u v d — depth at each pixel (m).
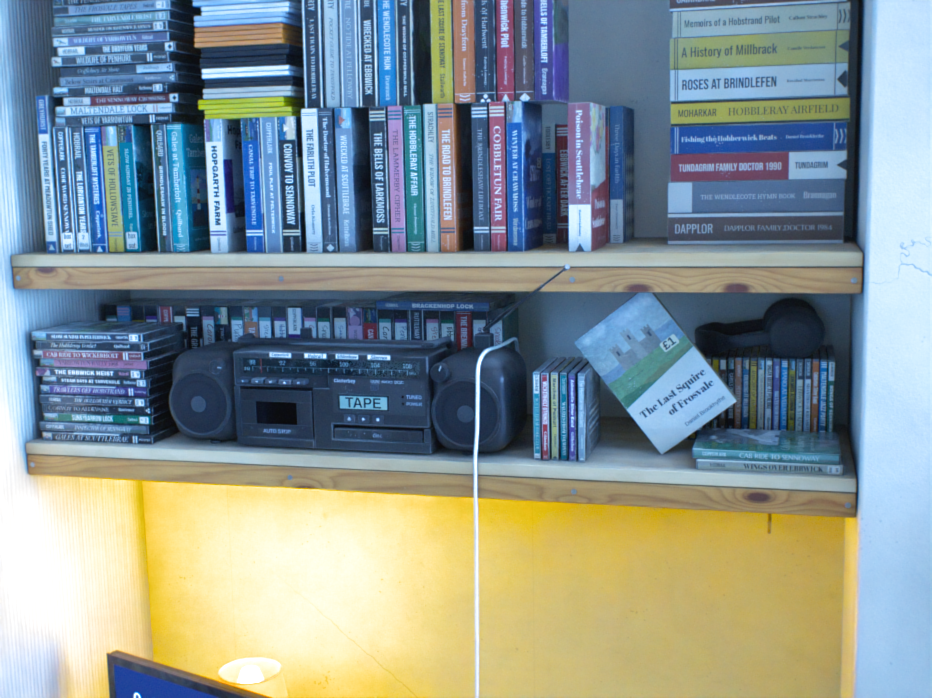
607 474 1.635
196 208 1.795
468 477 1.690
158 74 1.759
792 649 1.948
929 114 1.452
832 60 1.638
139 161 1.792
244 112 1.733
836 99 1.642
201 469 1.799
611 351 1.691
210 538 2.200
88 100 1.791
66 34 1.775
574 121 1.601
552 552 2.031
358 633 2.150
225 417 1.795
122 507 2.156
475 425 1.674
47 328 1.899
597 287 1.601
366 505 2.108
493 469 1.677
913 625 1.548
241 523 2.179
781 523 1.922
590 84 1.898
